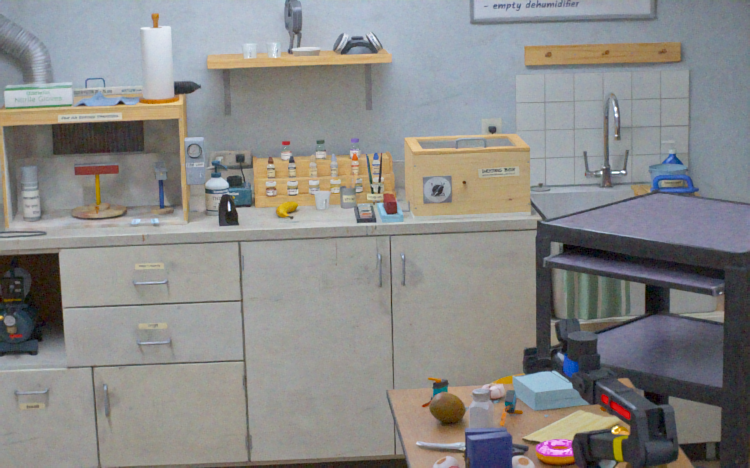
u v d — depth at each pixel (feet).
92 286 18.964
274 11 20.495
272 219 19.423
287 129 20.810
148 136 19.937
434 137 19.897
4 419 19.209
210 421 19.400
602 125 21.081
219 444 19.466
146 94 19.123
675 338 17.224
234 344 19.231
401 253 19.152
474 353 19.472
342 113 20.821
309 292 19.171
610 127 21.095
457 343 19.431
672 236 15.918
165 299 19.060
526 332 19.467
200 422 19.394
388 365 19.423
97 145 19.997
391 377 19.455
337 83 20.739
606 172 20.980
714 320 19.612
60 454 19.347
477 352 19.472
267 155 20.859
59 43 20.372
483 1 20.630
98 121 18.951
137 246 18.911
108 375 19.194
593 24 20.828
